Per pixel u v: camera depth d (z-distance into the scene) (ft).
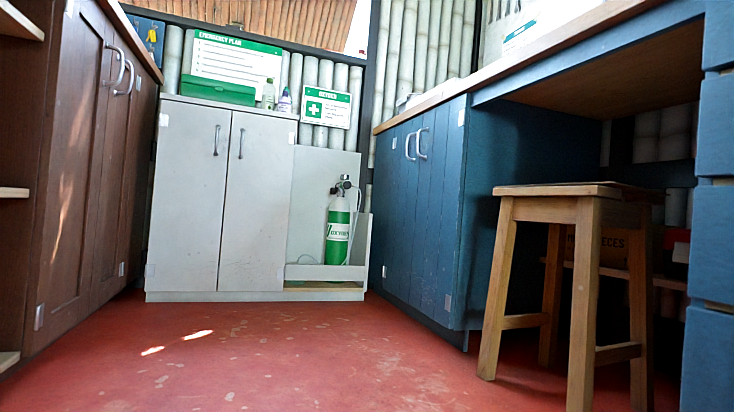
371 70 6.419
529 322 3.370
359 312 4.912
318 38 7.567
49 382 2.539
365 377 3.004
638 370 2.809
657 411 2.825
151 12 5.187
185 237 4.593
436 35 6.880
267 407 2.446
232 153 4.769
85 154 3.094
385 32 6.520
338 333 4.015
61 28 2.500
